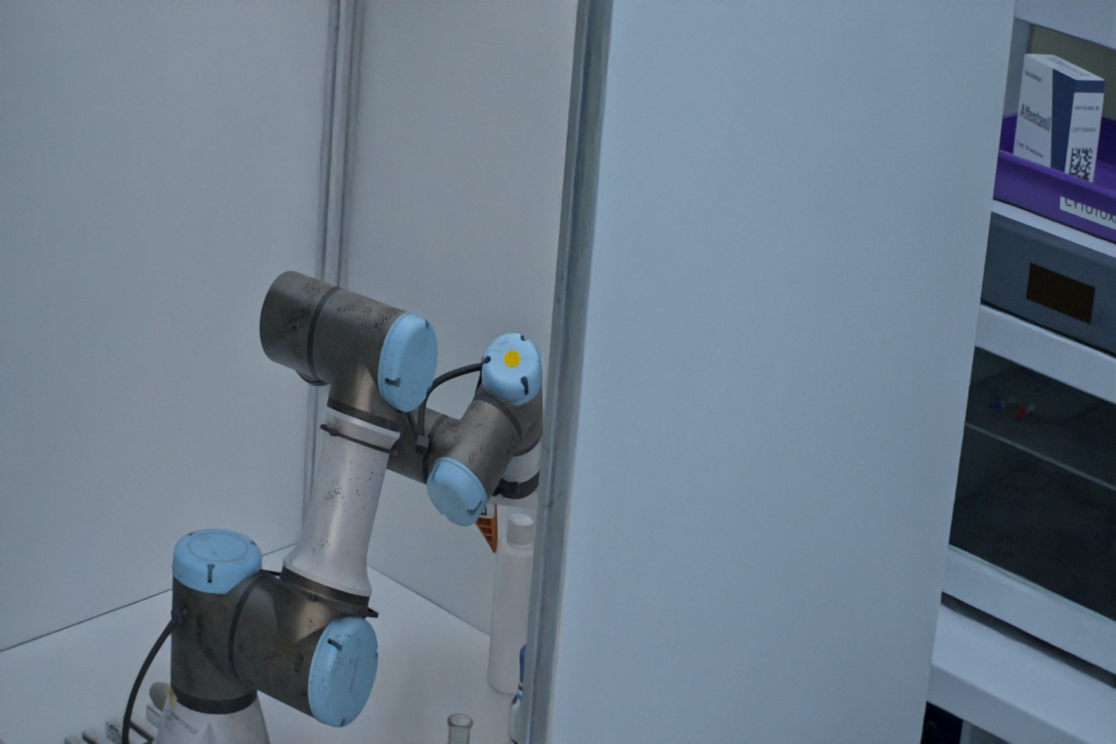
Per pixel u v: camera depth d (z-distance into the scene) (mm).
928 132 1951
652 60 1611
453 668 2544
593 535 1689
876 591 2069
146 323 2507
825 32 1783
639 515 1731
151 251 2489
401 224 2630
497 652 2490
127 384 2505
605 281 1628
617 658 1753
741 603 1882
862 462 1990
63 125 2347
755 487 1856
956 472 2144
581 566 1686
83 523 2499
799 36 1755
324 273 2702
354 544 2041
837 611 2018
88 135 2377
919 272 1994
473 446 2212
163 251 2503
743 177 1737
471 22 2506
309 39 2607
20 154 2309
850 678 2069
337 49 2630
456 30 2524
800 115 1781
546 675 1702
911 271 1982
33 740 2281
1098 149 2631
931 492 2111
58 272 2388
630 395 1685
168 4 2424
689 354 1734
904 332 1997
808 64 1774
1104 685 2352
